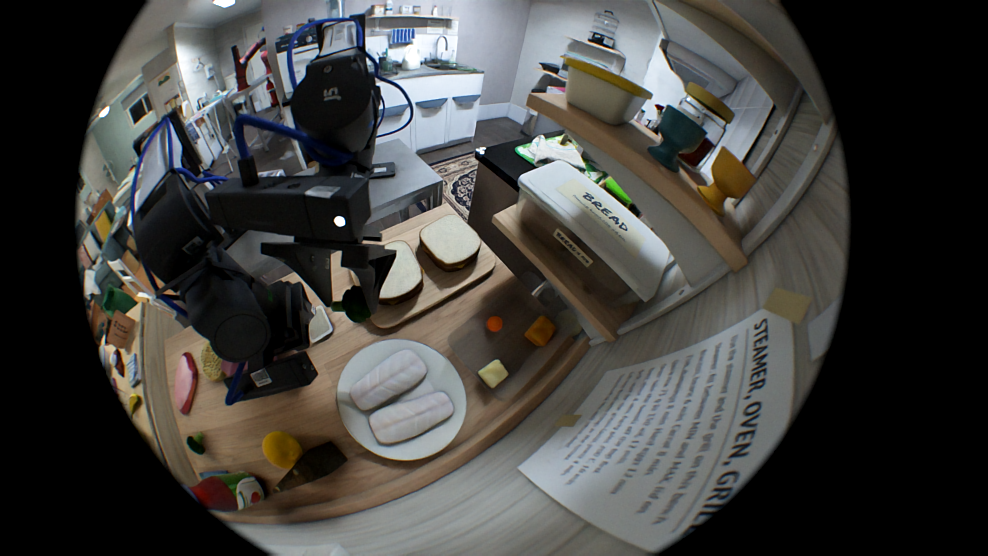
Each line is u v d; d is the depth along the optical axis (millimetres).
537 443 145
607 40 1454
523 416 225
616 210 295
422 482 148
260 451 123
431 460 197
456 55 2088
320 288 205
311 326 305
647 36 1191
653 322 186
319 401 228
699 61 325
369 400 233
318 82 108
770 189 73
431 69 1718
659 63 985
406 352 291
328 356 282
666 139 138
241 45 2001
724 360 53
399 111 1685
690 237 141
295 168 1939
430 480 152
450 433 221
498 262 450
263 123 84
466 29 1883
